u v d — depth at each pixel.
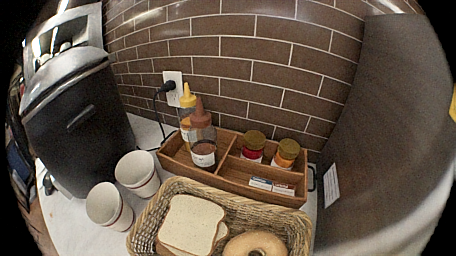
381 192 0.082
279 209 0.207
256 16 0.212
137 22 0.280
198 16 0.242
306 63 0.235
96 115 0.189
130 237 0.142
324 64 0.221
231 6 0.212
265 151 0.373
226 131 0.378
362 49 0.150
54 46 0.192
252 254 0.188
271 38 0.231
